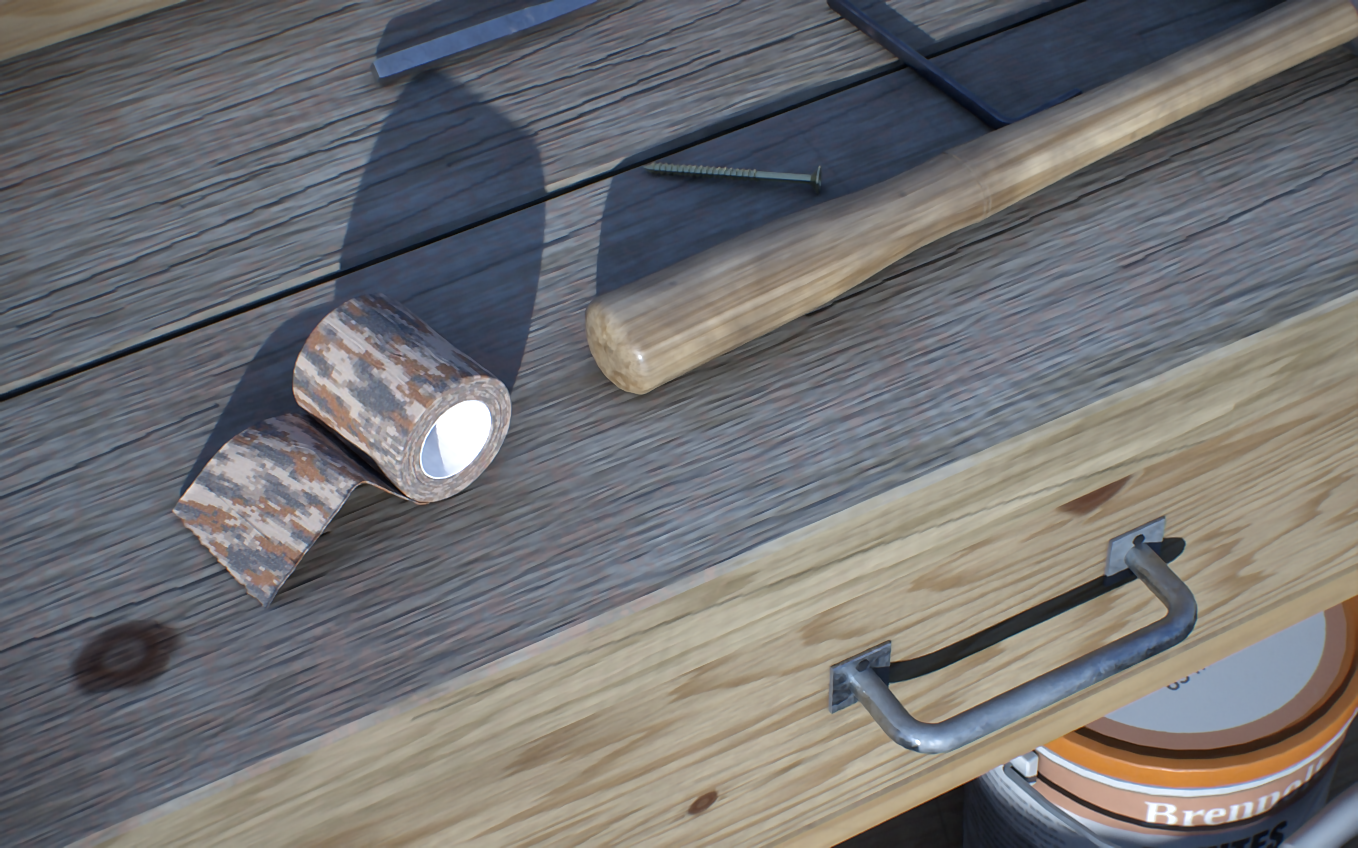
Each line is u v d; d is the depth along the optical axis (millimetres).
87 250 942
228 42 1021
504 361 904
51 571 841
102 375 900
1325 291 926
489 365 902
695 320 882
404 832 868
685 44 1020
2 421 885
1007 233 947
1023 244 943
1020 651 985
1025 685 933
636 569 841
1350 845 1556
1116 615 1003
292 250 942
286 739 796
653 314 879
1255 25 986
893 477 867
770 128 986
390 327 849
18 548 847
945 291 927
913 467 870
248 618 827
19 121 990
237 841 803
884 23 1028
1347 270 933
